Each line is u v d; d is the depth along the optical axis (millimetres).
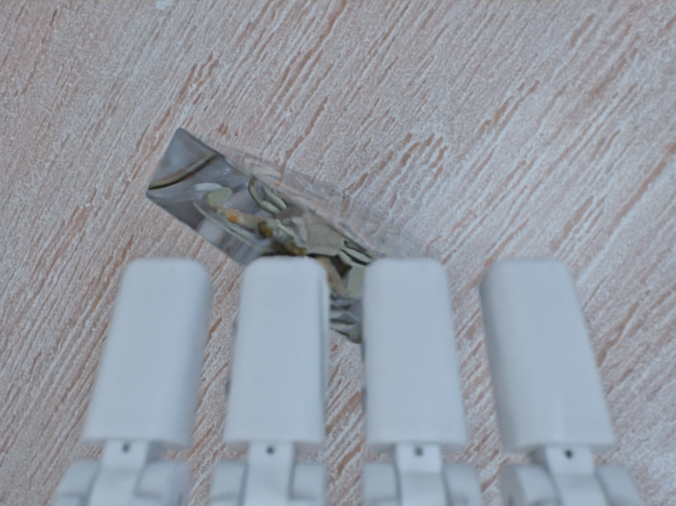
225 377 307
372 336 72
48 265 343
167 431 66
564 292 73
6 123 349
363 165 277
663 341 239
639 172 239
